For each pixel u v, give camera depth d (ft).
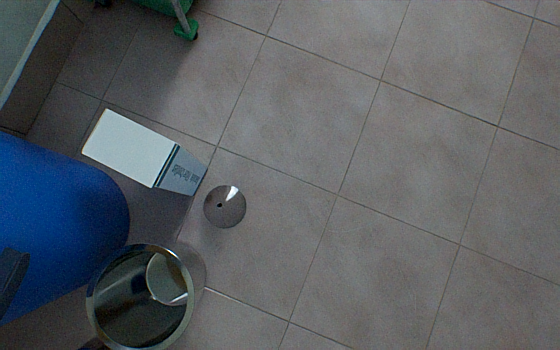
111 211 2.098
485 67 2.607
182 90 2.561
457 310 2.361
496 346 2.332
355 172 2.487
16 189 1.268
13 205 1.229
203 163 2.488
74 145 2.498
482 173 2.501
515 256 2.415
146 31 2.623
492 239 2.430
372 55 2.612
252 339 2.325
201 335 2.325
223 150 2.501
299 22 2.644
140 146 1.610
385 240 2.423
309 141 2.516
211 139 2.512
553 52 2.628
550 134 2.539
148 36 2.618
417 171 2.493
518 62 2.621
